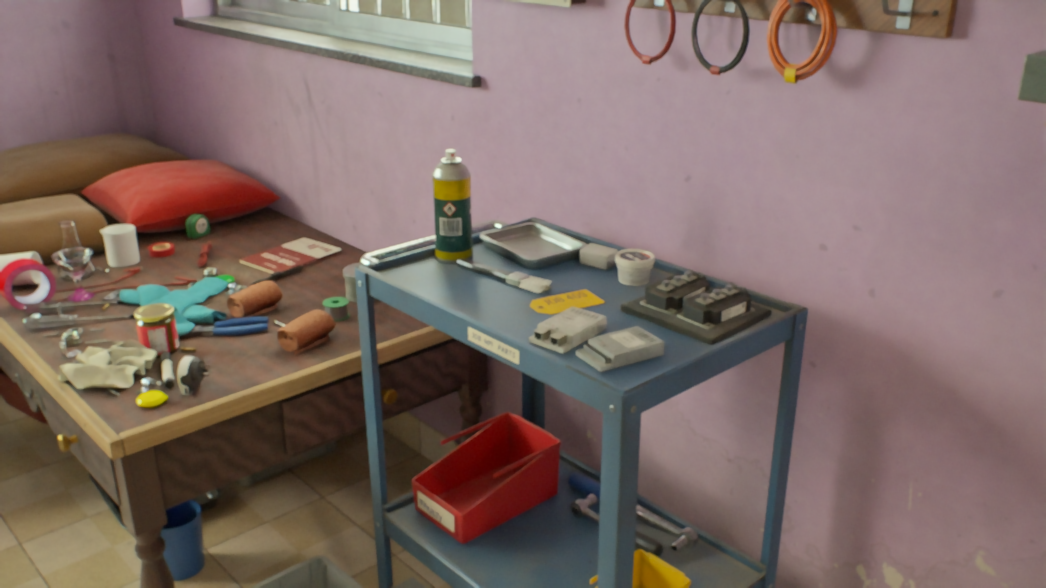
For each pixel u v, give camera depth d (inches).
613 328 54.90
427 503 68.70
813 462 62.54
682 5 59.97
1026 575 53.52
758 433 65.39
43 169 108.73
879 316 56.15
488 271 62.34
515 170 77.25
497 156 78.48
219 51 111.22
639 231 68.77
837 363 59.17
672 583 60.13
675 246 66.58
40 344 77.15
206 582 81.28
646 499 70.97
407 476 96.14
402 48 91.12
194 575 81.98
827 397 60.38
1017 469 52.29
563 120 71.62
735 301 54.90
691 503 72.10
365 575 82.07
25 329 79.86
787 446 59.42
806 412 61.91
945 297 52.80
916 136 51.64
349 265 86.56
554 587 62.76
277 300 83.21
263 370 72.79
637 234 69.00
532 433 72.97
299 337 74.96
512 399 85.81
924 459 56.40
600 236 71.90
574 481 72.64
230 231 103.34
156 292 84.13
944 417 54.73
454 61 83.72
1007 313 50.47
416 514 70.25
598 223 71.70
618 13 64.94
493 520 68.21
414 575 82.05
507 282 61.14
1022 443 51.70
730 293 55.39
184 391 68.98
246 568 82.97
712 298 54.88
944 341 53.52
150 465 66.35
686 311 54.56
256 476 94.83
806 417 62.01
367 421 66.98
